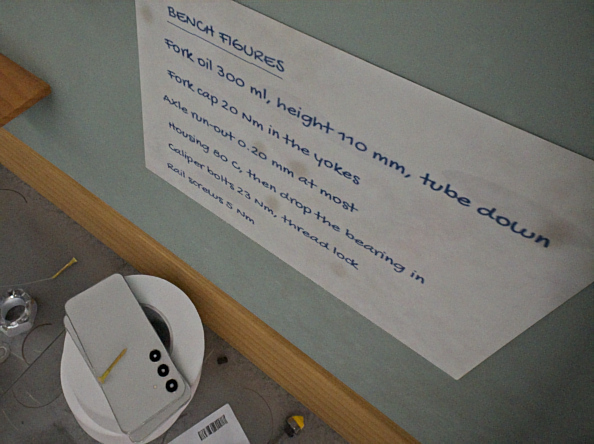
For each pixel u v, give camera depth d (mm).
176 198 492
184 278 609
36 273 697
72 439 573
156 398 492
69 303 552
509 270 285
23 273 697
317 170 335
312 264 406
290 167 351
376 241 340
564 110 219
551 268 268
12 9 476
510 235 271
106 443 565
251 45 307
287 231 401
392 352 409
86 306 550
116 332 532
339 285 399
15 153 739
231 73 333
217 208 450
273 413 594
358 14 250
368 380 460
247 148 370
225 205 438
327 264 392
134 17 365
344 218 347
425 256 320
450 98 246
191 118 393
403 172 290
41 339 641
